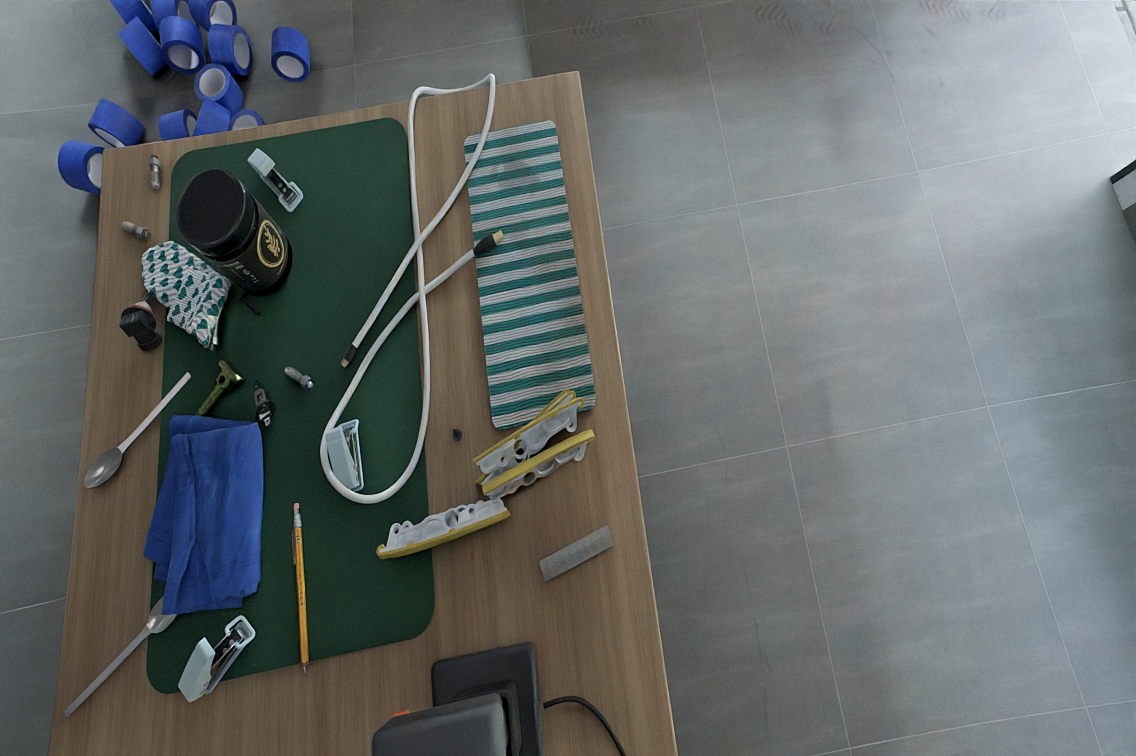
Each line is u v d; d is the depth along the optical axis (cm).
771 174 173.5
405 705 56.3
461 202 68.7
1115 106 178.0
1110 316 162.9
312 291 65.8
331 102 179.7
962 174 173.2
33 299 164.9
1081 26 184.6
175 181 69.1
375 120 70.9
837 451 154.4
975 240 168.3
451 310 65.6
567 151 70.2
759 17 186.6
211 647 52.6
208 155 69.9
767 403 157.4
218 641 57.4
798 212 170.6
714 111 178.6
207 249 55.4
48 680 142.5
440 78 181.6
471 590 58.7
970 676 141.9
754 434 155.5
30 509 151.7
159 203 68.8
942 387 158.4
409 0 188.5
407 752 39.3
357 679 56.8
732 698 140.7
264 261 60.9
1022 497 151.6
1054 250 167.5
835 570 147.5
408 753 39.3
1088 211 170.2
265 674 56.9
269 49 184.2
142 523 60.3
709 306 163.9
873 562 147.9
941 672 142.1
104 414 63.0
